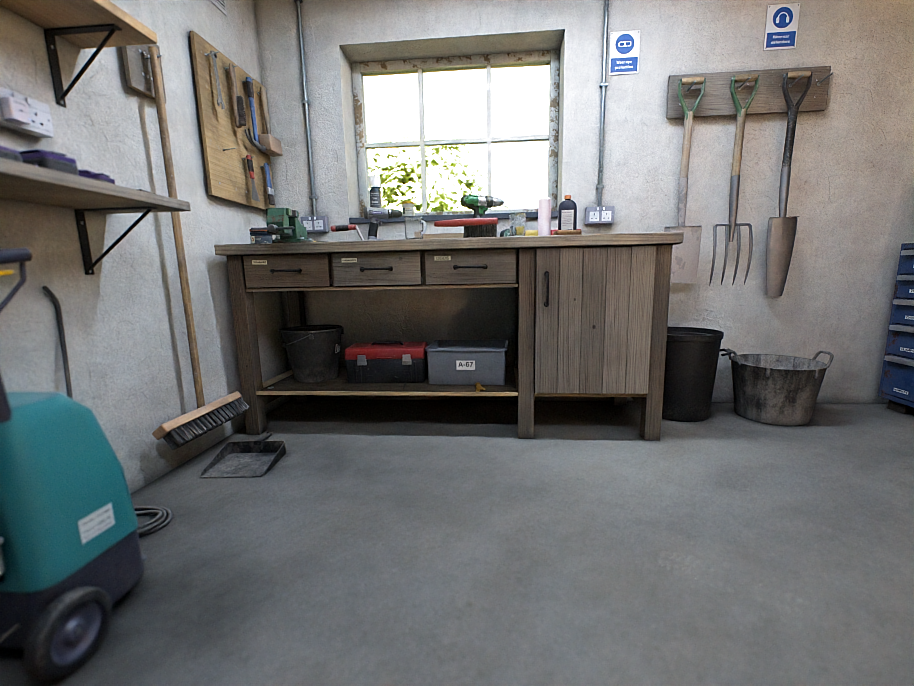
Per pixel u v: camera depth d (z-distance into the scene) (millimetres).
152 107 1619
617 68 2193
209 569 1114
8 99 1086
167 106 1692
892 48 2077
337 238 2477
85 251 1351
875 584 1015
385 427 2139
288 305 2485
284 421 2259
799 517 1295
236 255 1926
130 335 1520
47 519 814
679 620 922
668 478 1555
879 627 894
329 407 2488
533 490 1488
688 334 2333
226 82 2003
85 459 892
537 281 1809
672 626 907
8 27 1146
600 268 1777
